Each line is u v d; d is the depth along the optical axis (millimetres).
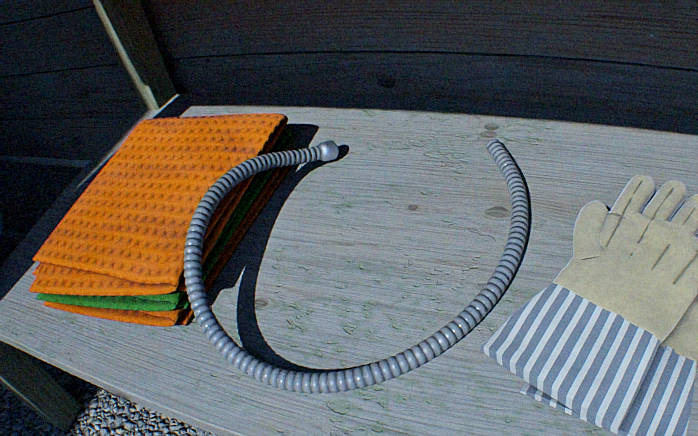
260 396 436
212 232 511
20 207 1069
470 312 456
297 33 737
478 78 720
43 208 1050
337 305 496
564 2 614
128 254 495
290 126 708
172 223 520
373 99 729
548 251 514
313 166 642
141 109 810
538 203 559
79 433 659
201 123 642
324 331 477
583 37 639
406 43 709
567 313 425
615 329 410
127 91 905
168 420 671
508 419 404
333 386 423
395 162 629
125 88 900
